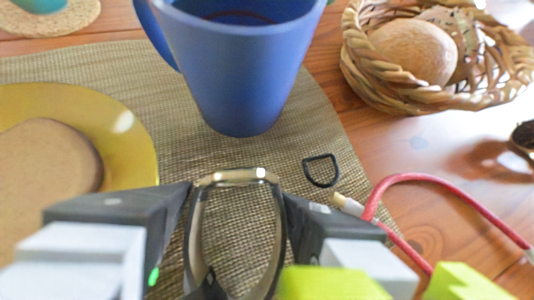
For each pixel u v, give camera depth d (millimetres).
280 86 91
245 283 103
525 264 132
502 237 139
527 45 164
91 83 149
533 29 323
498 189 159
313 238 65
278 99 104
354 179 141
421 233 132
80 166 103
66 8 181
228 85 80
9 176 97
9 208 91
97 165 107
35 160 102
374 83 147
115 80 154
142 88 154
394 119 180
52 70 148
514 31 174
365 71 150
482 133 188
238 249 110
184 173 127
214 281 95
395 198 142
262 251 111
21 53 156
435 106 122
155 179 107
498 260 131
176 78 163
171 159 130
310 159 139
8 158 101
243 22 125
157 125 141
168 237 72
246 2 113
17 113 120
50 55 153
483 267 127
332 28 238
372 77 147
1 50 155
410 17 214
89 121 124
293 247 81
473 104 119
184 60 76
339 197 123
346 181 139
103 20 187
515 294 122
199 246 98
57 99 125
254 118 110
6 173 97
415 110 151
